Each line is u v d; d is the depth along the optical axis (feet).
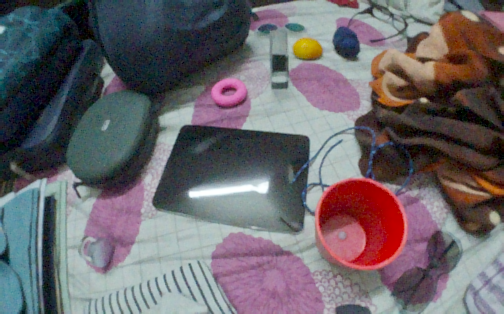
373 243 0.920
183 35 1.305
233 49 1.763
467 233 0.940
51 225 1.120
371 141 1.146
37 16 1.281
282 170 1.231
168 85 1.559
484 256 0.856
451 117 0.999
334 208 1.017
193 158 1.323
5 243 0.879
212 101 1.592
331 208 1.002
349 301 0.878
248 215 1.118
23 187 1.362
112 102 1.410
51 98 1.413
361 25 2.021
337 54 1.772
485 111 0.833
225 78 1.712
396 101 1.213
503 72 0.801
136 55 1.244
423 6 1.952
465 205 0.886
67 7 1.672
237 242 1.078
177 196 1.204
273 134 1.360
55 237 1.117
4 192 1.867
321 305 0.886
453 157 0.887
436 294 0.821
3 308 0.662
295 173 1.215
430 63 1.023
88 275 1.018
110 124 1.297
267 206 1.134
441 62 1.048
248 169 1.253
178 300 0.841
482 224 0.840
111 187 1.260
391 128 1.115
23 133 1.256
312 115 1.446
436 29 1.097
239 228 1.114
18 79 1.083
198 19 1.329
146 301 0.879
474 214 0.874
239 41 1.708
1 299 0.693
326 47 1.834
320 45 1.719
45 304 0.847
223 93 1.625
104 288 0.981
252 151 1.311
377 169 1.145
